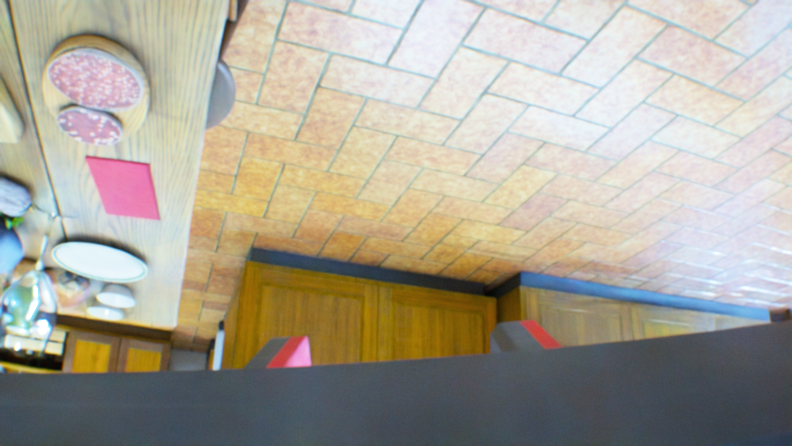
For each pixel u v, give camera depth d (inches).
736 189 89.03
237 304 106.43
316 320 107.70
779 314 146.91
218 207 98.25
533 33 61.60
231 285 131.13
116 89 21.80
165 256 38.86
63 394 2.17
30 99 23.88
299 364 4.45
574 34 61.49
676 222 99.78
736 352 2.09
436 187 91.13
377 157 84.00
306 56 65.68
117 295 45.57
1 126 24.01
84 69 20.70
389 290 114.99
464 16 59.81
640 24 59.40
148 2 19.18
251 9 59.24
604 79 67.66
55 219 34.24
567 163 84.15
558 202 94.46
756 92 67.90
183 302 142.88
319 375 2.27
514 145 80.54
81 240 36.91
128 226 34.89
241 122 76.93
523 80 68.49
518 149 81.37
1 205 29.05
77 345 153.12
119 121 24.27
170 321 52.22
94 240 36.86
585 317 118.62
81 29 20.18
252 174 88.64
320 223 102.80
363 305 112.16
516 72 67.29
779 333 2.21
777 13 55.97
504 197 93.44
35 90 23.24
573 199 93.46
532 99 71.58
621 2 56.89
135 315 51.08
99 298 44.43
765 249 109.33
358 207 97.35
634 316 123.17
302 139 80.31
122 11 19.50
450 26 61.16
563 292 119.33
